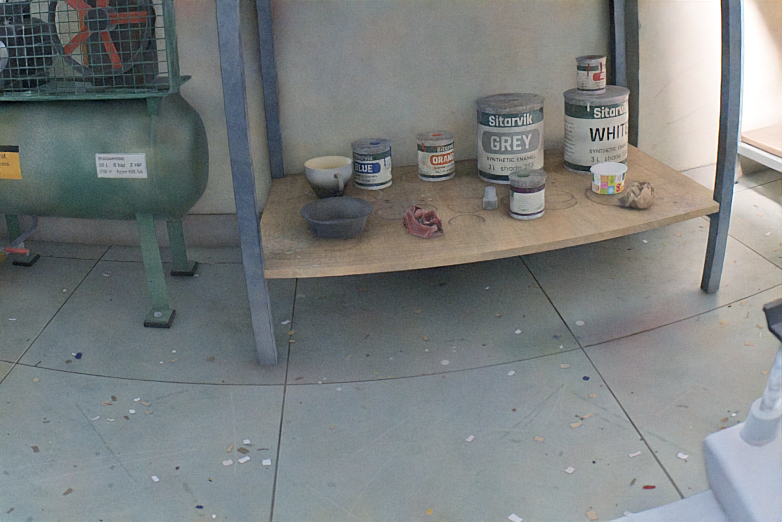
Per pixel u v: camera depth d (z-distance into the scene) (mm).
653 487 558
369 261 1051
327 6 1632
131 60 1195
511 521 569
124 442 773
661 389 785
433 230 1134
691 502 395
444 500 636
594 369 899
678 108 1575
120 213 1229
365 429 828
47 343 1066
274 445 793
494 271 1371
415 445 774
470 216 1220
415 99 1644
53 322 1160
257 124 1641
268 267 1047
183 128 1261
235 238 1641
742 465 382
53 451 717
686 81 1572
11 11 1193
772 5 1650
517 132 1381
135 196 1195
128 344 1100
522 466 683
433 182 1463
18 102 1269
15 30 1253
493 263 1416
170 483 682
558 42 1644
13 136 1199
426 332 1131
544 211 1191
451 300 1256
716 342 868
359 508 636
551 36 1643
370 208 1207
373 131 1645
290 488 685
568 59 1646
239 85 1020
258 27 1573
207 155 1369
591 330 1033
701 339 894
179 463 734
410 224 1175
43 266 1456
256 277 1033
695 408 704
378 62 1639
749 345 819
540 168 1411
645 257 1293
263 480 704
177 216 1261
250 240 1030
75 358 1022
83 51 1417
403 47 1639
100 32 1200
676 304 1046
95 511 592
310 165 1455
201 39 1631
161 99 1261
